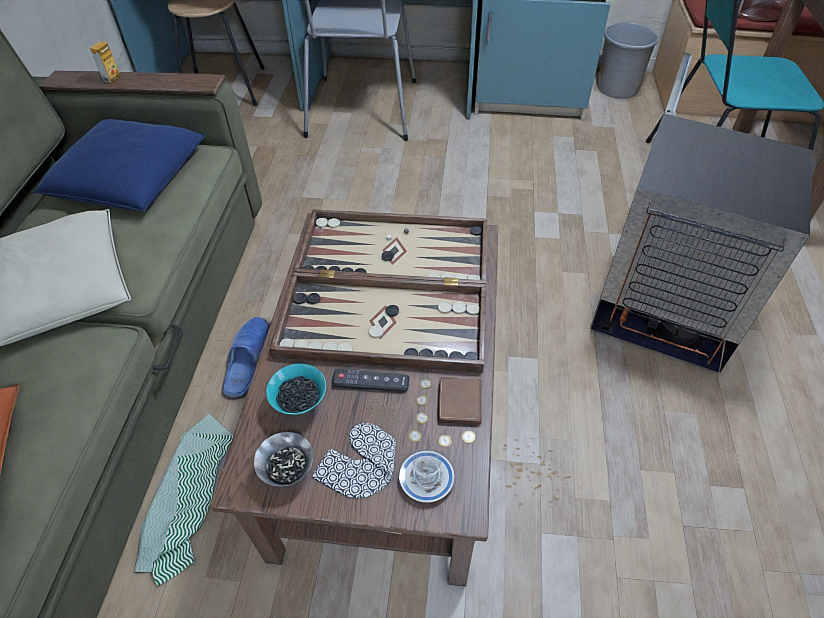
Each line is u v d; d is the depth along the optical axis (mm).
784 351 1956
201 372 1934
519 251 2269
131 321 1537
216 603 1484
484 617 1457
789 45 2550
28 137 1838
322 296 1554
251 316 2082
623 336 1991
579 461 1720
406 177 2564
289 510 1199
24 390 1367
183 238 1707
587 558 1544
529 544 1570
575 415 1816
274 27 3180
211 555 1561
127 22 2696
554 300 2111
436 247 1663
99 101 1946
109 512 1433
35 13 2167
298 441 1260
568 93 2715
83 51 2465
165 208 1763
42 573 1152
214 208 1840
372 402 1358
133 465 1532
